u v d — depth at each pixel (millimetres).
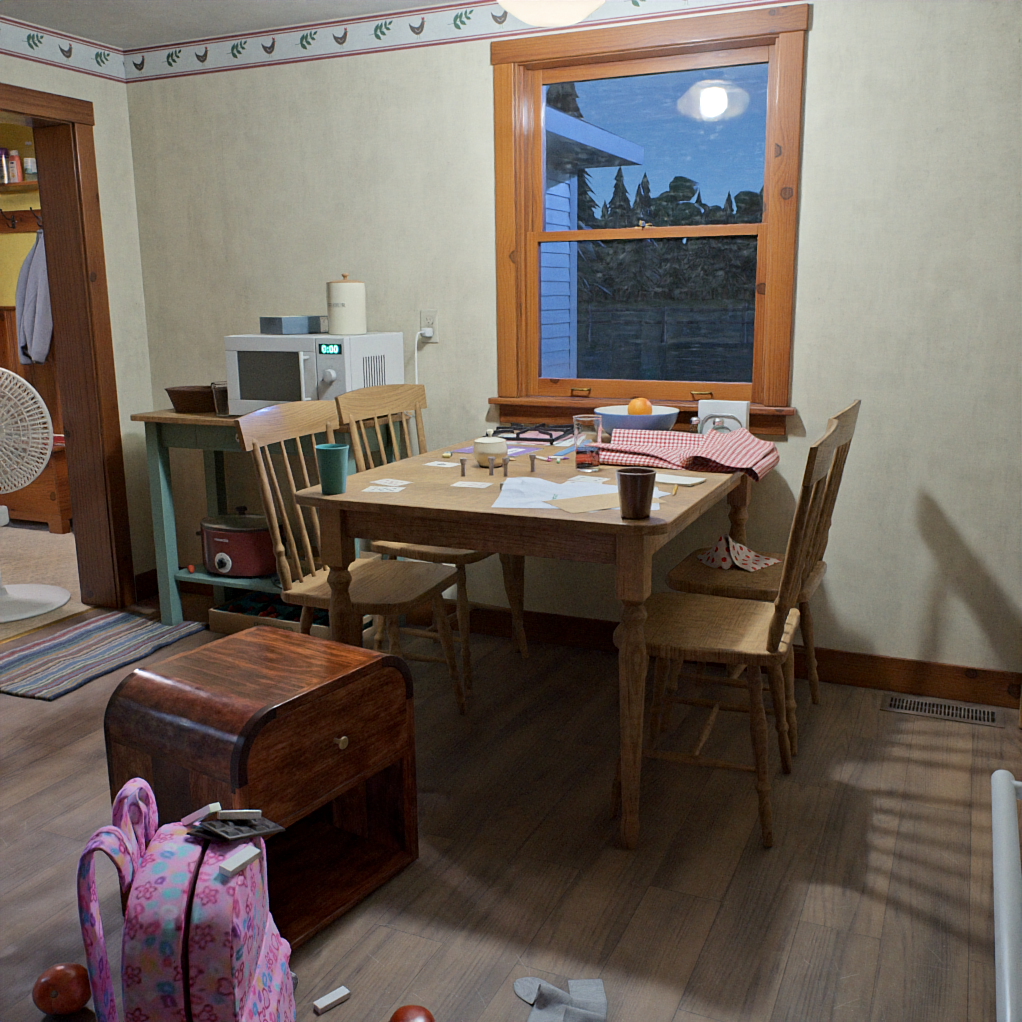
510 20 3211
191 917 1368
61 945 1939
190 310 3955
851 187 2899
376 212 3539
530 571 3564
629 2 3051
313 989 1808
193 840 1494
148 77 3822
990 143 2737
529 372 3472
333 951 1912
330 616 2457
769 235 3037
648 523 2034
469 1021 1725
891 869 2163
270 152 3668
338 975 1845
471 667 3109
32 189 5399
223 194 3786
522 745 2774
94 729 2907
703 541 3283
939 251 2838
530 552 2218
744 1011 1741
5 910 2052
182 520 4182
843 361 3000
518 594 3438
